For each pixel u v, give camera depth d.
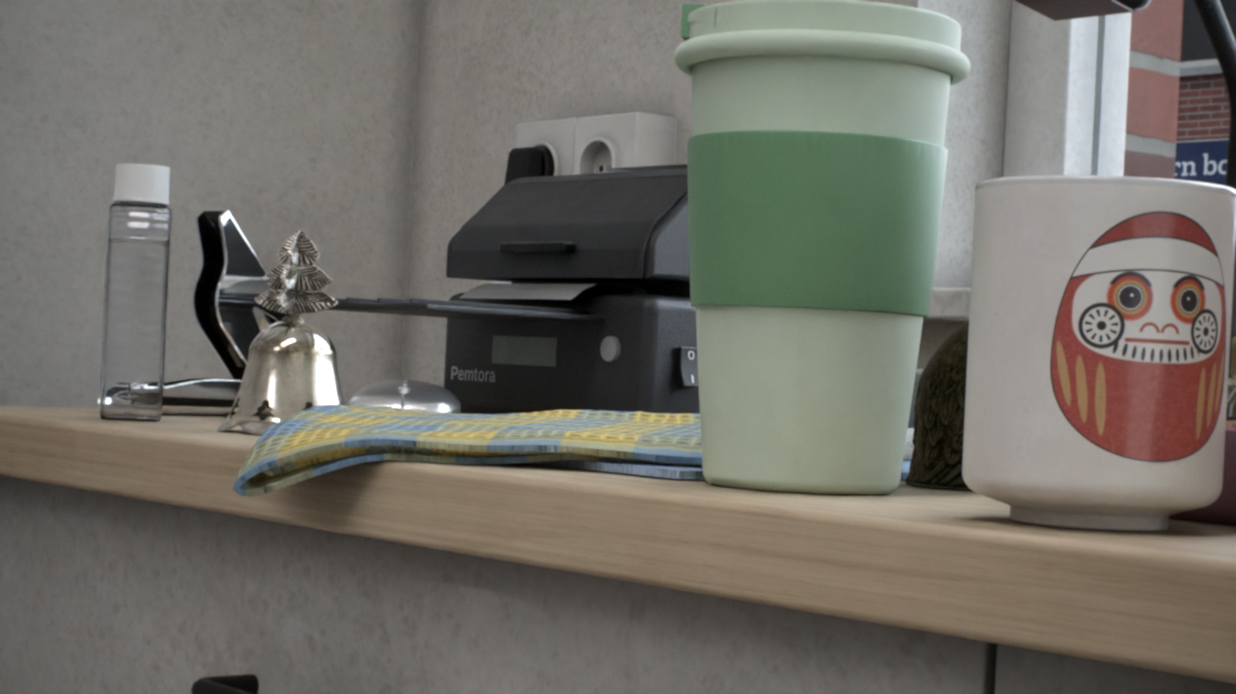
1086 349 0.597
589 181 1.249
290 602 0.913
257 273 1.217
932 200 0.730
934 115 0.728
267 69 1.831
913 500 0.717
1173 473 0.600
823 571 0.632
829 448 0.718
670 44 1.666
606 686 0.752
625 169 1.641
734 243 0.721
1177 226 0.598
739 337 0.724
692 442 0.806
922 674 0.641
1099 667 0.592
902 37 0.708
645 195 1.190
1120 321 0.596
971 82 1.510
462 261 1.278
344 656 0.880
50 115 1.706
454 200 1.878
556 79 1.774
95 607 1.049
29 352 1.702
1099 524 0.611
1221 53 1.140
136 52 1.752
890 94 0.713
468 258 1.273
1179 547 0.561
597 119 1.668
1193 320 0.601
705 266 0.733
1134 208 0.595
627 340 1.160
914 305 0.728
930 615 0.600
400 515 0.800
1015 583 0.577
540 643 0.782
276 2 1.834
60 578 1.079
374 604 0.864
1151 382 0.597
